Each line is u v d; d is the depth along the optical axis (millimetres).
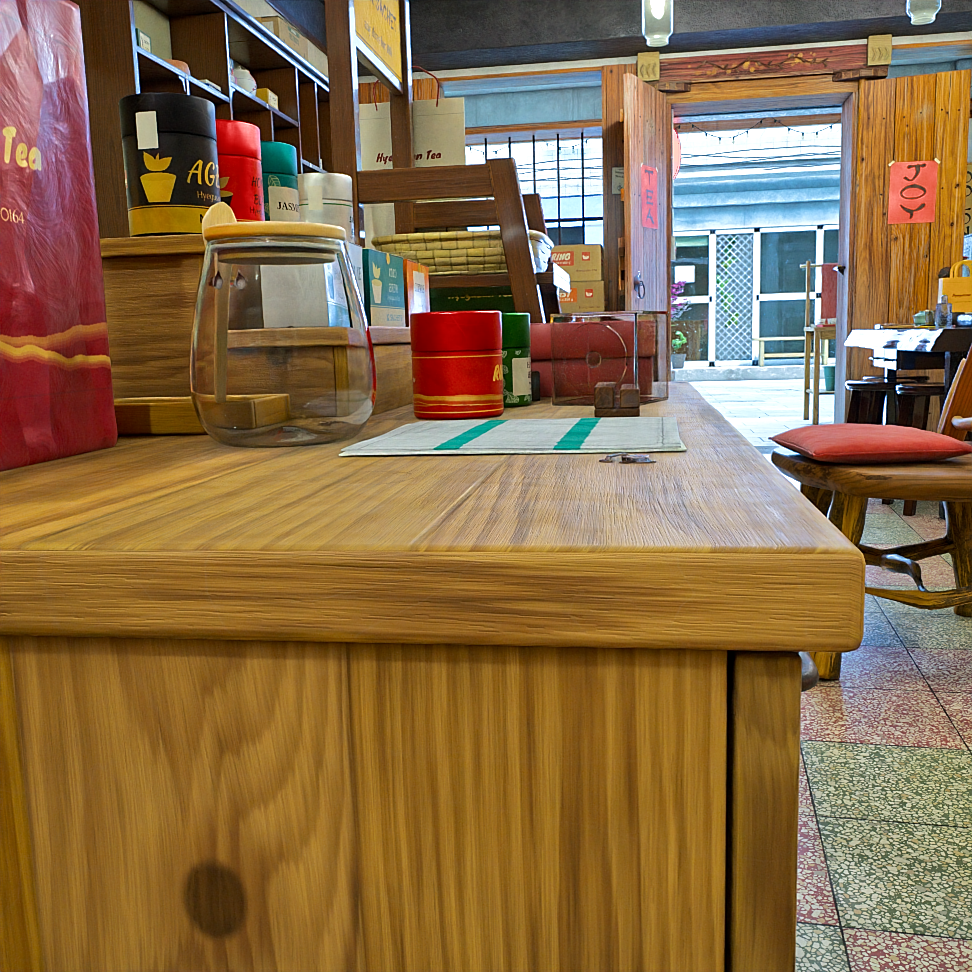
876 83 5631
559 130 6068
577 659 282
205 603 288
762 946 289
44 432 513
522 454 485
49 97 519
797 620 262
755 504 328
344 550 281
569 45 5640
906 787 1642
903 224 5705
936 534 3606
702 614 266
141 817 312
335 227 553
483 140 6307
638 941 292
